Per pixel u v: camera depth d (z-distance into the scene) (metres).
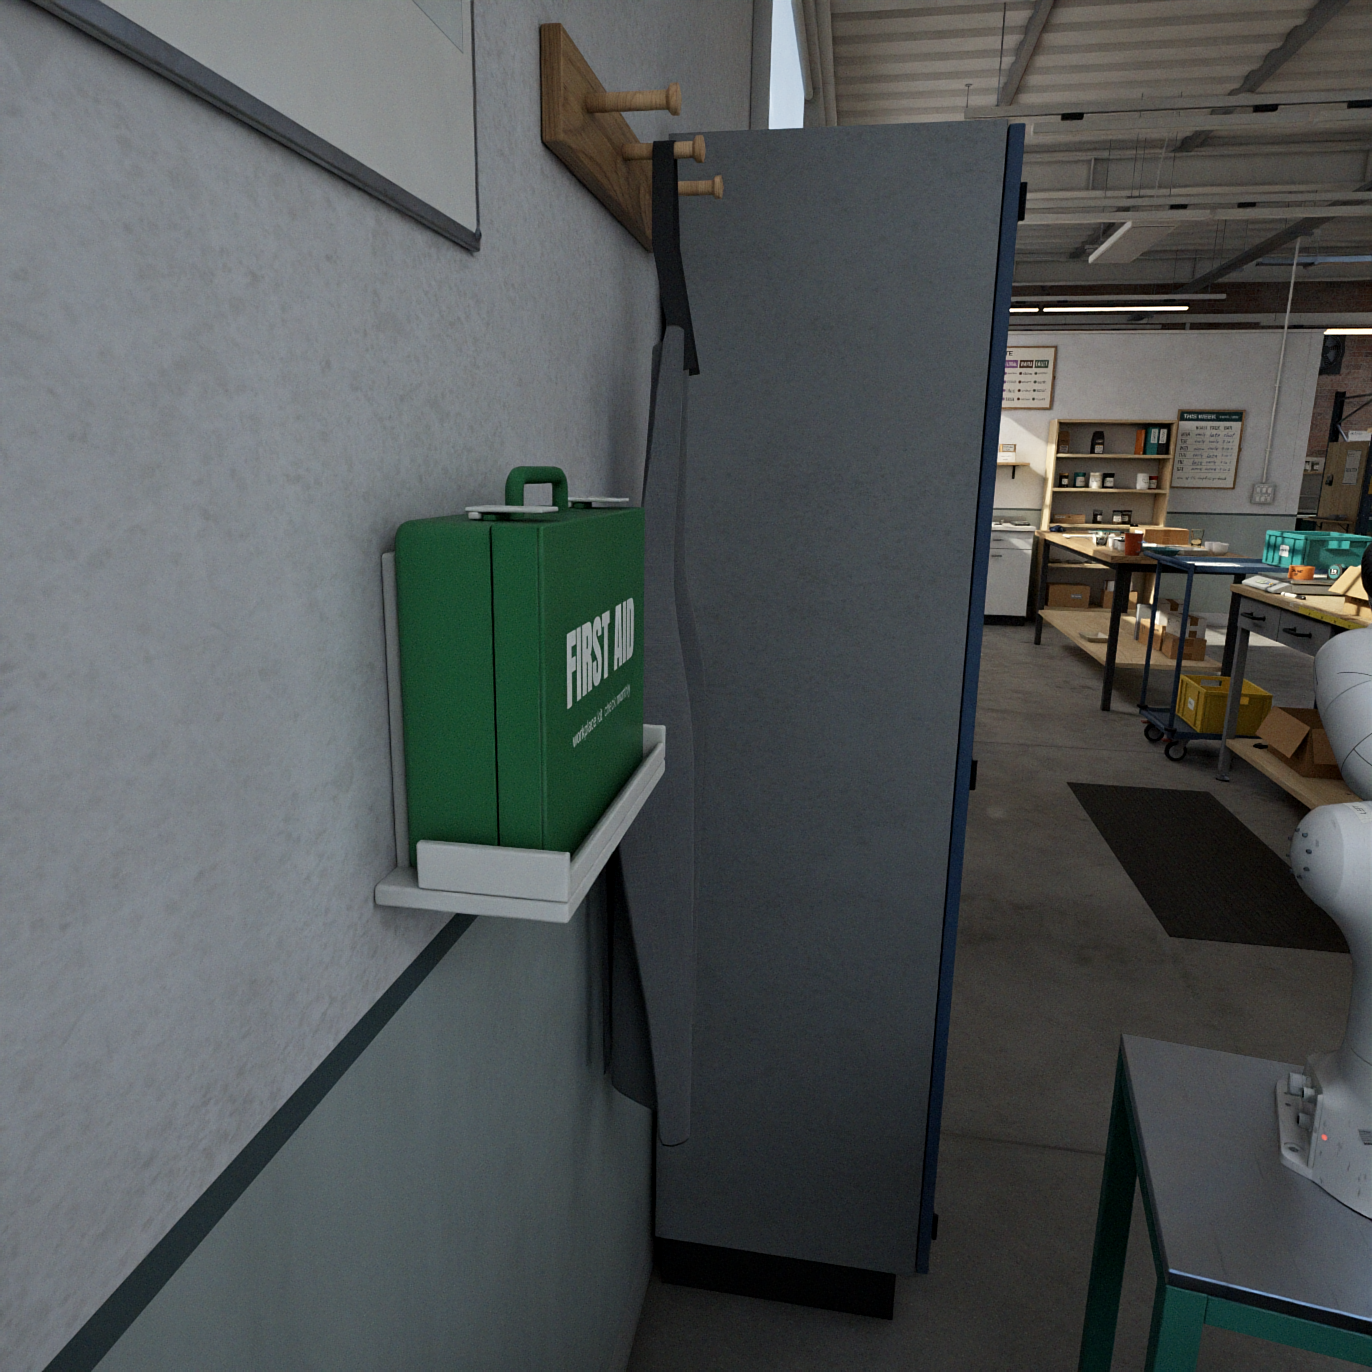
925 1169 1.511
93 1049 0.372
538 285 0.828
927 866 1.403
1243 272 10.444
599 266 1.013
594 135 0.900
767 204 1.254
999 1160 1.959
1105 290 12.410
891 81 6.060
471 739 0.572
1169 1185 0.938
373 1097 0.605
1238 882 3.288
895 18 5.202
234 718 0.447
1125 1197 1.199
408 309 0.595
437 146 0.604
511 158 0.751
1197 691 4.730
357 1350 0.602
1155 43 5.504
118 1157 0.388
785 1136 1.538
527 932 0.893
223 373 0.426
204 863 0.431
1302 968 2.744
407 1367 0.678
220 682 0.436
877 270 1.247
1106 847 3.608
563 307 0.900
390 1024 0.623
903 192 1.222
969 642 1.329
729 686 1.399
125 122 0.363
